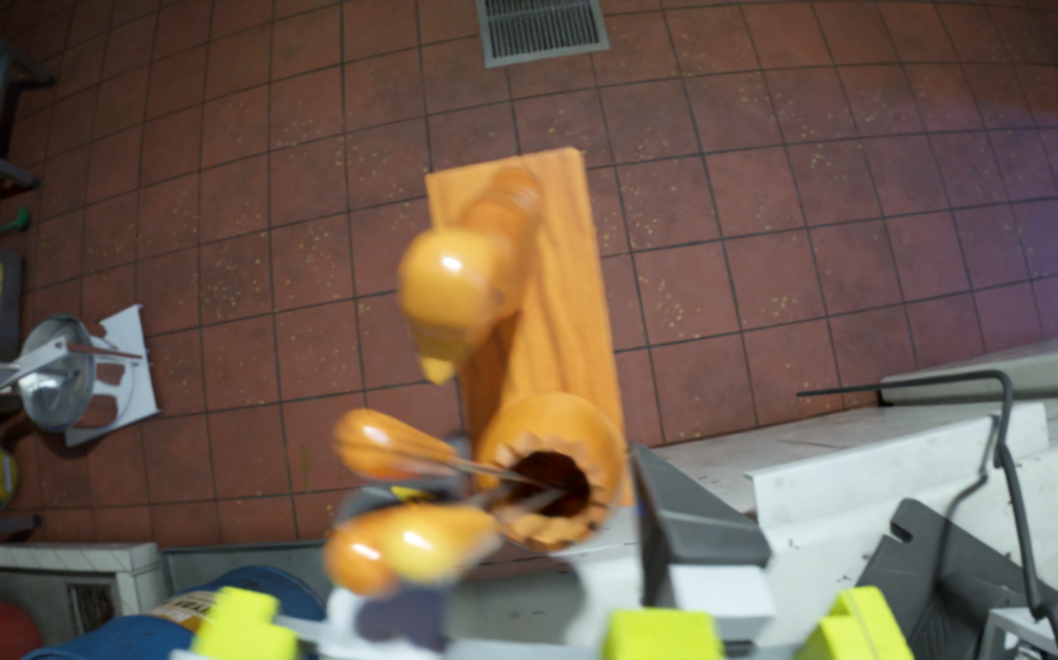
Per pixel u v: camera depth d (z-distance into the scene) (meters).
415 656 0.105
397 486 0.143
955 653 0.249
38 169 1.342
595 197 1.231
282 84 1.319
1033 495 0.311
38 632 1.086
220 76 1.337
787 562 0.317
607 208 1.226
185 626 0.774
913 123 1.222
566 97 1.270
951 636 0.261
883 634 0.112
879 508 0.324
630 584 0.321
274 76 1.325
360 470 0.104
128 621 0.739
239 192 1.281
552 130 1.259
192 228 1.275
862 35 1.263
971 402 0.811
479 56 1.298
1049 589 0.291
